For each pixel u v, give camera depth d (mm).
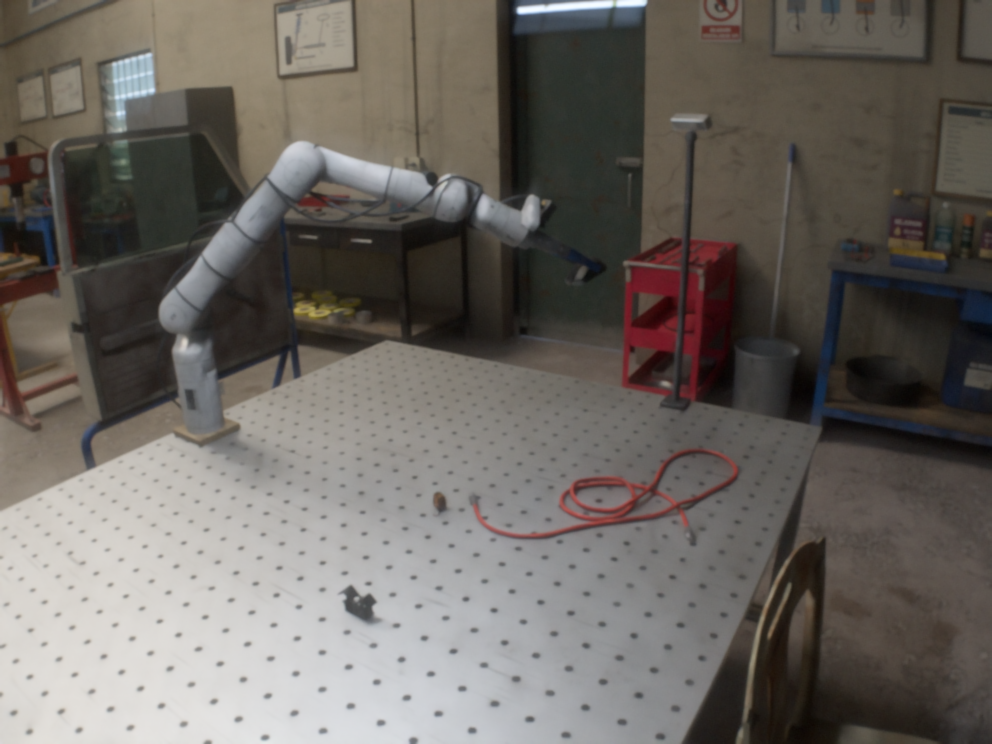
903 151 2994
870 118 3025
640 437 1528
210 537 1183
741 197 3477
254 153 5127
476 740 779
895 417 2861
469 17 3900
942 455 2900
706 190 3559
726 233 3579
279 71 4740
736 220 3530
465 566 1108
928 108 2868
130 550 1137
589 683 862
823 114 3133
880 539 2341
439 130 4254
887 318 3282
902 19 2784
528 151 4177
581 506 1262
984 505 2486
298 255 5218
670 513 1237
